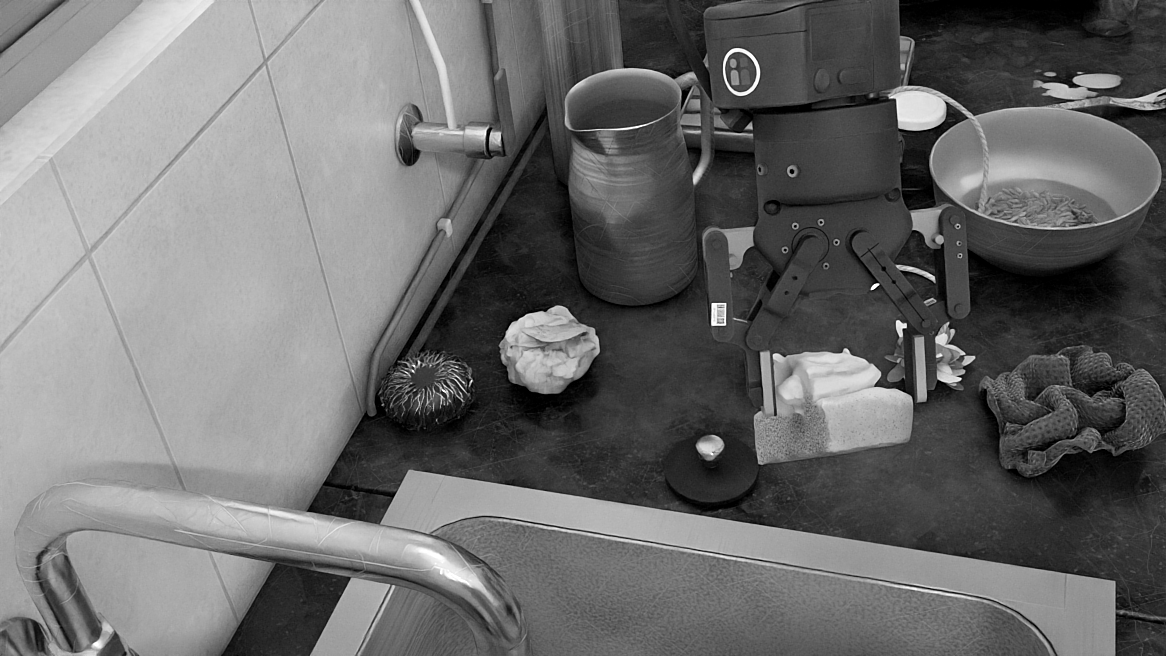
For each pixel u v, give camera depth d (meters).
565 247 1.168
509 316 1.103
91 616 0.607
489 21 1.170
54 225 0.668
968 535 0.876
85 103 0.699
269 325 0.880
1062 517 0.879
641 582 0.922
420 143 1.037
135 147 0.723
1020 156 1.141
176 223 0.767
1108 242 1.011
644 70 1.059
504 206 1.227
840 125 0.674
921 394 0.730
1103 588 0.831
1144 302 1.032
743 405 0.992
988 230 1.021
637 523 0.913
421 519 0.938
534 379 0.997
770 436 0.794
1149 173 1.055
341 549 0.498
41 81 0.714
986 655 0.857
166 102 0.745
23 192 0.644
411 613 0.922
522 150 1.298
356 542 0.497
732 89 0.666
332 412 0.980
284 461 0.919
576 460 0.967
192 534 0.517
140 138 0.727
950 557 0.862
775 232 0.713
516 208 1.223
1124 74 1.286
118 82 0.714
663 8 1.494
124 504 0.527
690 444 0.957
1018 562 0.855
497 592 0.495
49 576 0.577
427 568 0.489
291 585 0.906
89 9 0.744
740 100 0.664
